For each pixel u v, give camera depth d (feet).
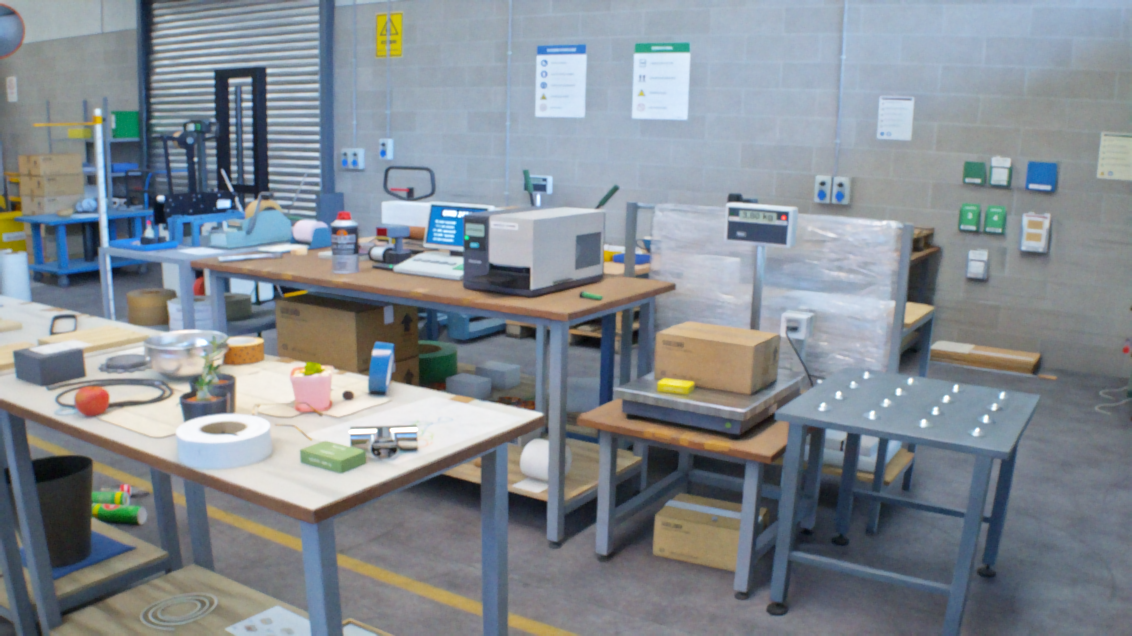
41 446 12.463
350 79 26.033
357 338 11.770
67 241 26.214
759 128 20.354
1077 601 8.864
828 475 12.335
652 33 21.142
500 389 14.107
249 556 9.573
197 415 5.440
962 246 18.679
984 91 17.806
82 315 8.788
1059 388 16.708
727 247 17.775
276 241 13.713
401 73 25.057
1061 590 9.103
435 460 5.306
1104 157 16.918
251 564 9.397
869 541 10.322
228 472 4.979
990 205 18.104
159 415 5.859
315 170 27.108
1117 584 9.195
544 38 22.596
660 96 21.368
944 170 18.544
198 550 8.148
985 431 7.817
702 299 11.448
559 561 9.754
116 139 30.319
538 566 9.628
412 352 12.660
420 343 14.952
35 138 35.320
